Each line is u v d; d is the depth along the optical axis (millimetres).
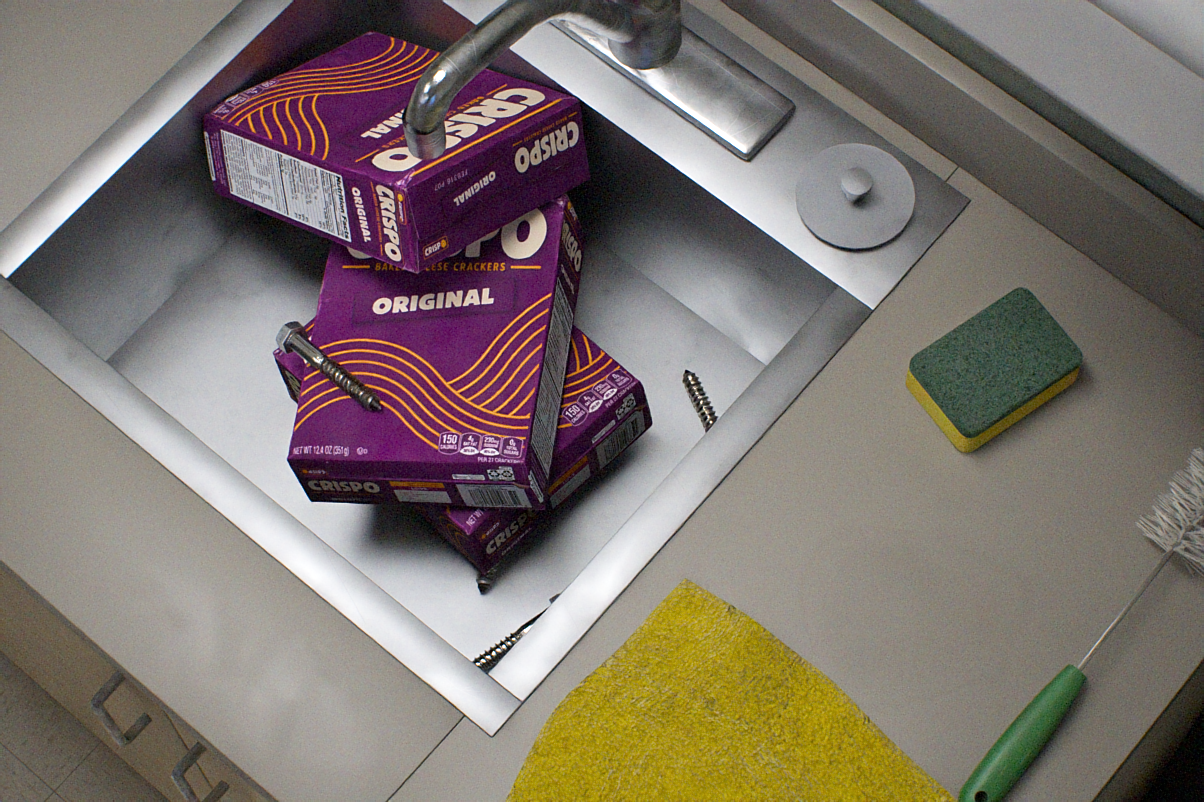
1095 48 1242
